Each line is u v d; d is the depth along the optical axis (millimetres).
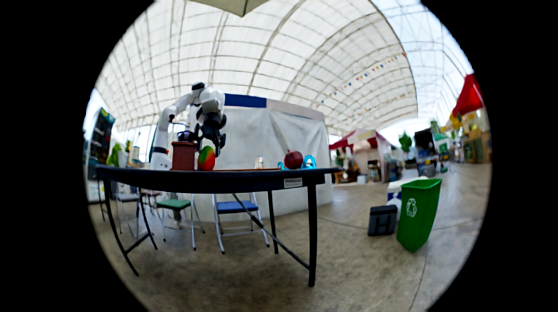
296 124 2394
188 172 236
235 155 1763
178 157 273
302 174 399
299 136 2402
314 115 2732
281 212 1962
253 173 324
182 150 287
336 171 484
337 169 488
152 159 325
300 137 2408
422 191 319
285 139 2137
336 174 6390
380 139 4132
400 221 523
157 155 349
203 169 308
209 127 352
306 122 2580
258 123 2000
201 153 308
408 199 474
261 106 2111
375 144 6359
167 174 198
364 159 7230
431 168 1458
